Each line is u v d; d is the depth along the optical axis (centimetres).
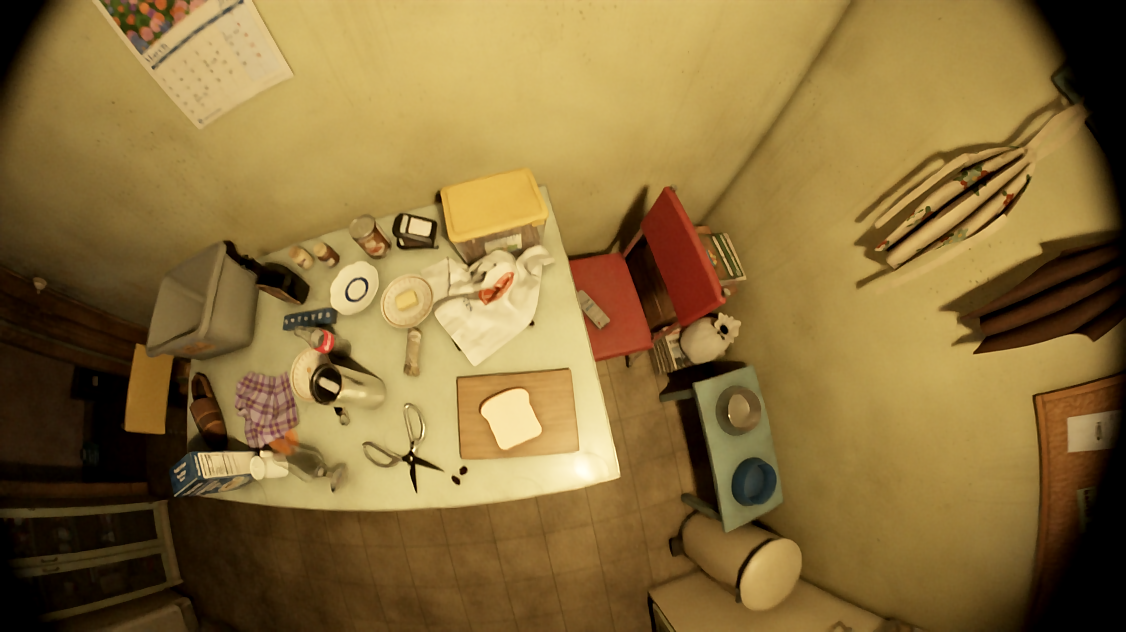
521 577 105.4
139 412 50.9
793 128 60.3
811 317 72.6
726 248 99.5
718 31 41.0
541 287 69.9
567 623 96.5
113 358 91.8
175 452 109.6
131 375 50.2
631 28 42.2
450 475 55.7
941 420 29.8
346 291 68.5
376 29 33.9
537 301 66.5
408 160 66.6
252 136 42.3
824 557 58.8
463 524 113.7
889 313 45.1
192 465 33.2
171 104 24.2
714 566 78.8
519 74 50.9
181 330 55.7
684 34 42.8
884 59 25.0
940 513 24.2
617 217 111.1
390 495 53.6
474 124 61.4
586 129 68.7
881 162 37.9
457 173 75.5
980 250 19.5
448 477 55.6
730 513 80.6
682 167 86.8
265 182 55.2
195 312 62.2
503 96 55.6
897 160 33.6
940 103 18.0
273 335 65.0
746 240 97.0
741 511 80.5
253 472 45.9
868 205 45.4
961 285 25.1
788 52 42.5
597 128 68.7
